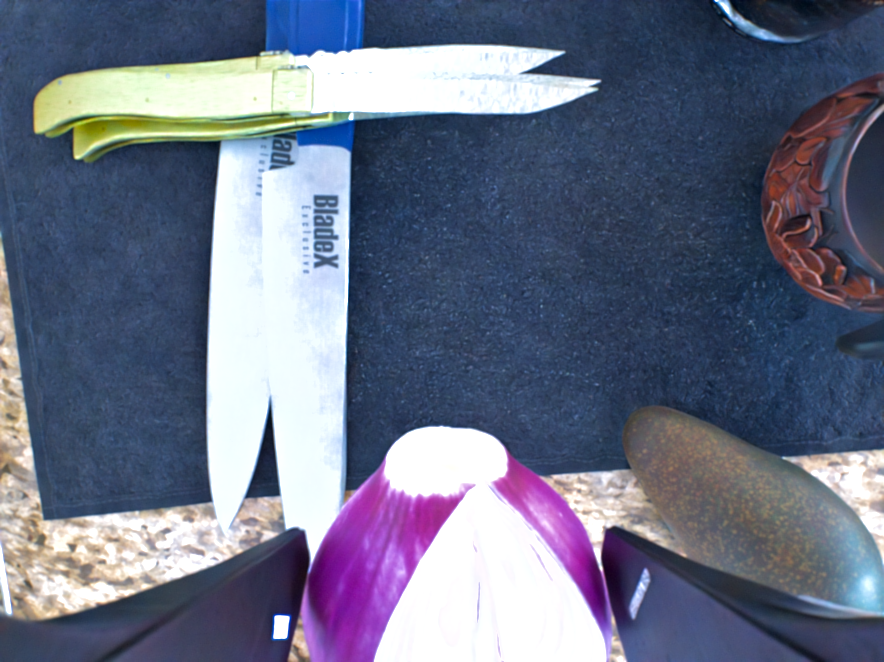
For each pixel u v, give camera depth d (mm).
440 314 285
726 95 270
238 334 283
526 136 276
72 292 292
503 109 216
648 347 282
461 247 281
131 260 289
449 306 284
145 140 274
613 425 286
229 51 278
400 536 126
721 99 270
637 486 292
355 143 279
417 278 284
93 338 293
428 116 277
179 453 297
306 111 231
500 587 142
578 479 293
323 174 265
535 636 143
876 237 264
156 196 286
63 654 62
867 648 59
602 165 275
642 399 284
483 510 133
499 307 283
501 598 144
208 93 239
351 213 282
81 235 289
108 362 294
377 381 289
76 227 289
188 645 86
